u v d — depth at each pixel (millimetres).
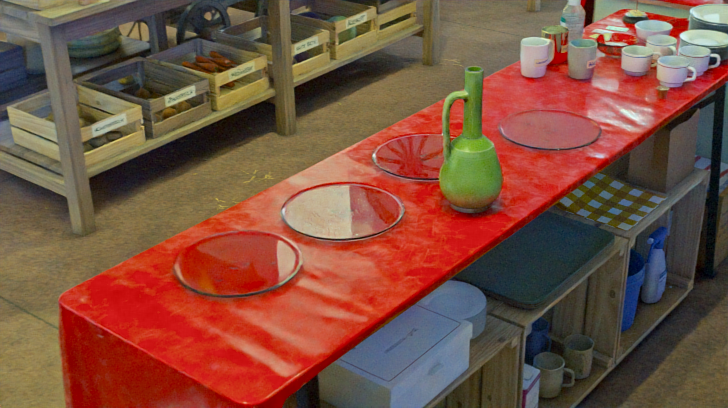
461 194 2077
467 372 2157
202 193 3909
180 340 1737
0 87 4391
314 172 2307
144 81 4251
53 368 2941
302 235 2051
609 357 2800
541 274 2466
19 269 3438
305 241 2029
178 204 3833
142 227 3680
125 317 1803
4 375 2917
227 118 4561
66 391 1950
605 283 2723
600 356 2805
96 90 3992
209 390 1625
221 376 1646
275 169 4083
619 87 2726
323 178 2278
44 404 2797
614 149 2379
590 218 2737
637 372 2863
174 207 3812
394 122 4478
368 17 4716
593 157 2342
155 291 1877
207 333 1753
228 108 4134
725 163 3380
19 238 3628
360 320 1778
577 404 2738
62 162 3527
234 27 4608
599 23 3213
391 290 1862
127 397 1798
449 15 5834
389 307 1812
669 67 2684
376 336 2085
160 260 1976
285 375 1643
